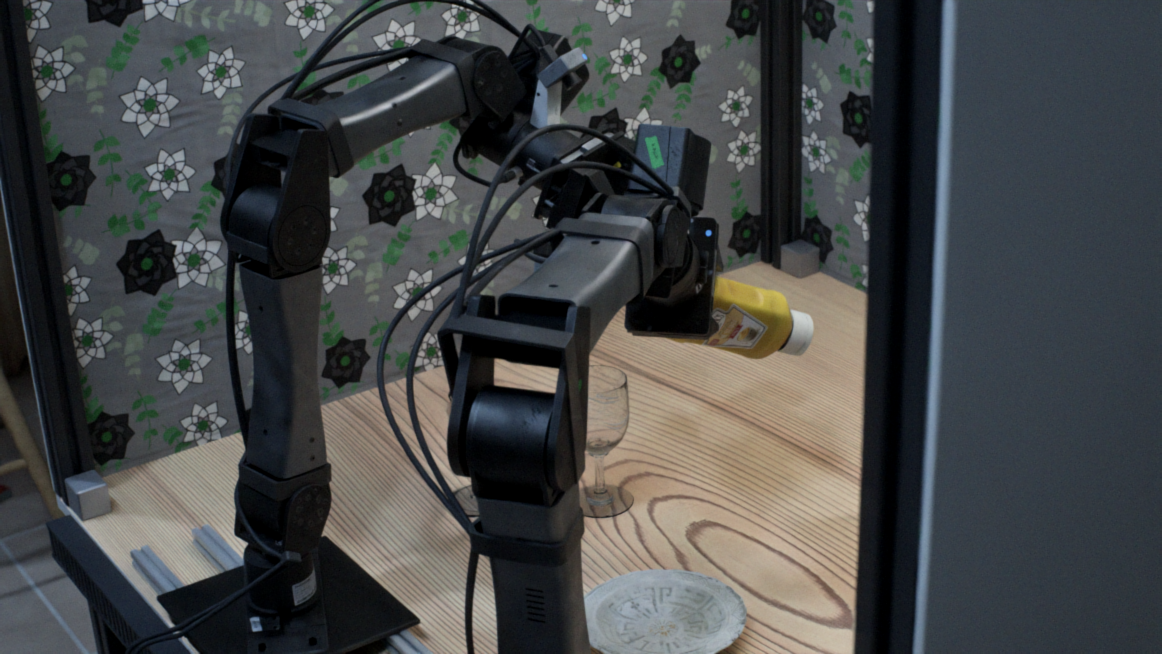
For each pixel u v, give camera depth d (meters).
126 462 2.068
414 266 2.210
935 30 0.699
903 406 0.776
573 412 1.241
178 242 2.017
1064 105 0.744
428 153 2.168
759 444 2.074
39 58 1.852
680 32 2.325
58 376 1.950
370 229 2.157
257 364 1.677
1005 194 0.740
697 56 2.354
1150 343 0.835
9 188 1.849
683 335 1.617
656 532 1.913
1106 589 0.883
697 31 2.341
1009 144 0.731
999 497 0.805
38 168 1.850
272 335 1.644
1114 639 0.903
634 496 1.981
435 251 2.220
